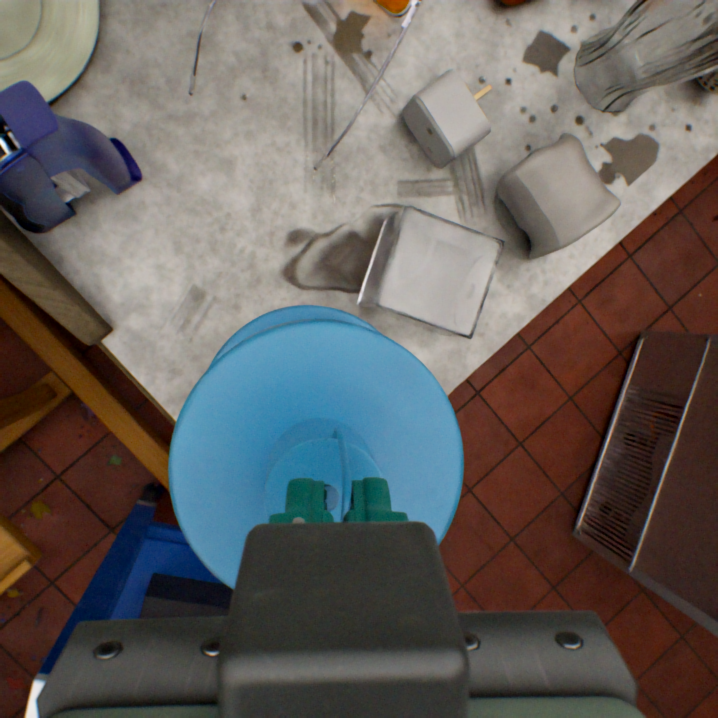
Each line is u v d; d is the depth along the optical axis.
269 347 0.282
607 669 0.117
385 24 0.573
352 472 0.249
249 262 0.570
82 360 1.367
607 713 0.107
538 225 0.552
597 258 0.616
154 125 0.552
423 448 0.293
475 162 0.593
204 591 1.218
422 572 0.104
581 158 0.540
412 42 0.578
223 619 0.128
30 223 0.497
